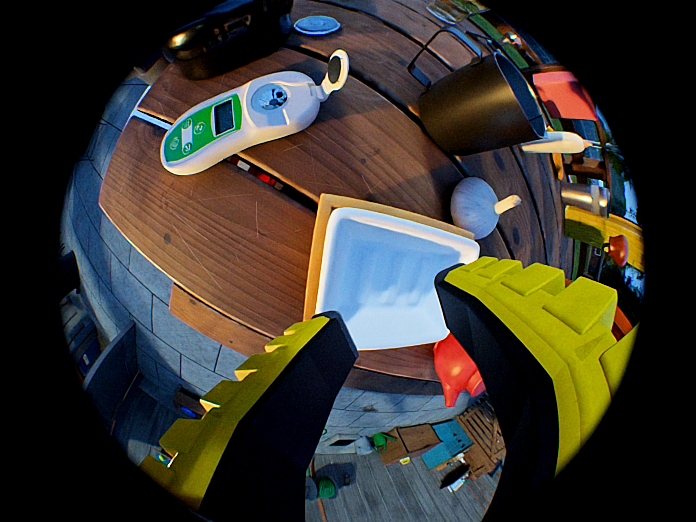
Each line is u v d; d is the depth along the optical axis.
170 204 0.091
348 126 0.110
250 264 0.125
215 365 0.943
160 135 0.065
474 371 0.137
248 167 0.433
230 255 0.119
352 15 0.053
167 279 0.704
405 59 0.091
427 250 0.128
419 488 1.083
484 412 2.198
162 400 0.771
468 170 0.144
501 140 0.073
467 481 1.091
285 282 0.136
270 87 0.070
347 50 0.080
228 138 0.076
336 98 0.100
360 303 0.129
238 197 0.108
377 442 1.690
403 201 0.139
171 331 0.787
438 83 0.077
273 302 0.139
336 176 0.121
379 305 0.136
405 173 0.132
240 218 0.113
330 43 0.073
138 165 0.064
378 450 1.732
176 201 0.093
